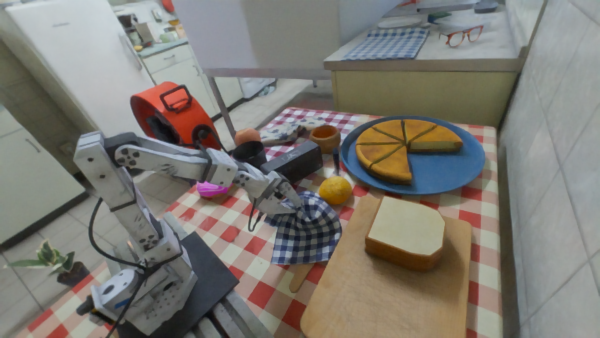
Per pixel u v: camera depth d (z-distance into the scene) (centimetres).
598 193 24.4
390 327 32.1
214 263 40.7
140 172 221.9
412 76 80.4
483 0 133.5
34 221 175.4
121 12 203.1
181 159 28.6
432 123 65.3
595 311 21.4
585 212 25.8
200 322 34.2
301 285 40.1
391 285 36.2
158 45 222.3
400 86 84.2
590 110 29.0
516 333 35.3
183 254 36.4
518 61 64.8
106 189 25.0
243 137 68.7
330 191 51.6
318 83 326.5
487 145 59.7
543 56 50.3
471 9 119.0
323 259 41.8
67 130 211.5
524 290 35.7
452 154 59.0
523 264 38.0
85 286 46.7
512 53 67.2
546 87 44.8
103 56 177.3
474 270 37.6
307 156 58.6
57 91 177.5
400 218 39.9
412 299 34.2
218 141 168.3
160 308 34.6
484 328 31.8
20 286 143.3
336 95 98.9
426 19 117.8
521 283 37.2
